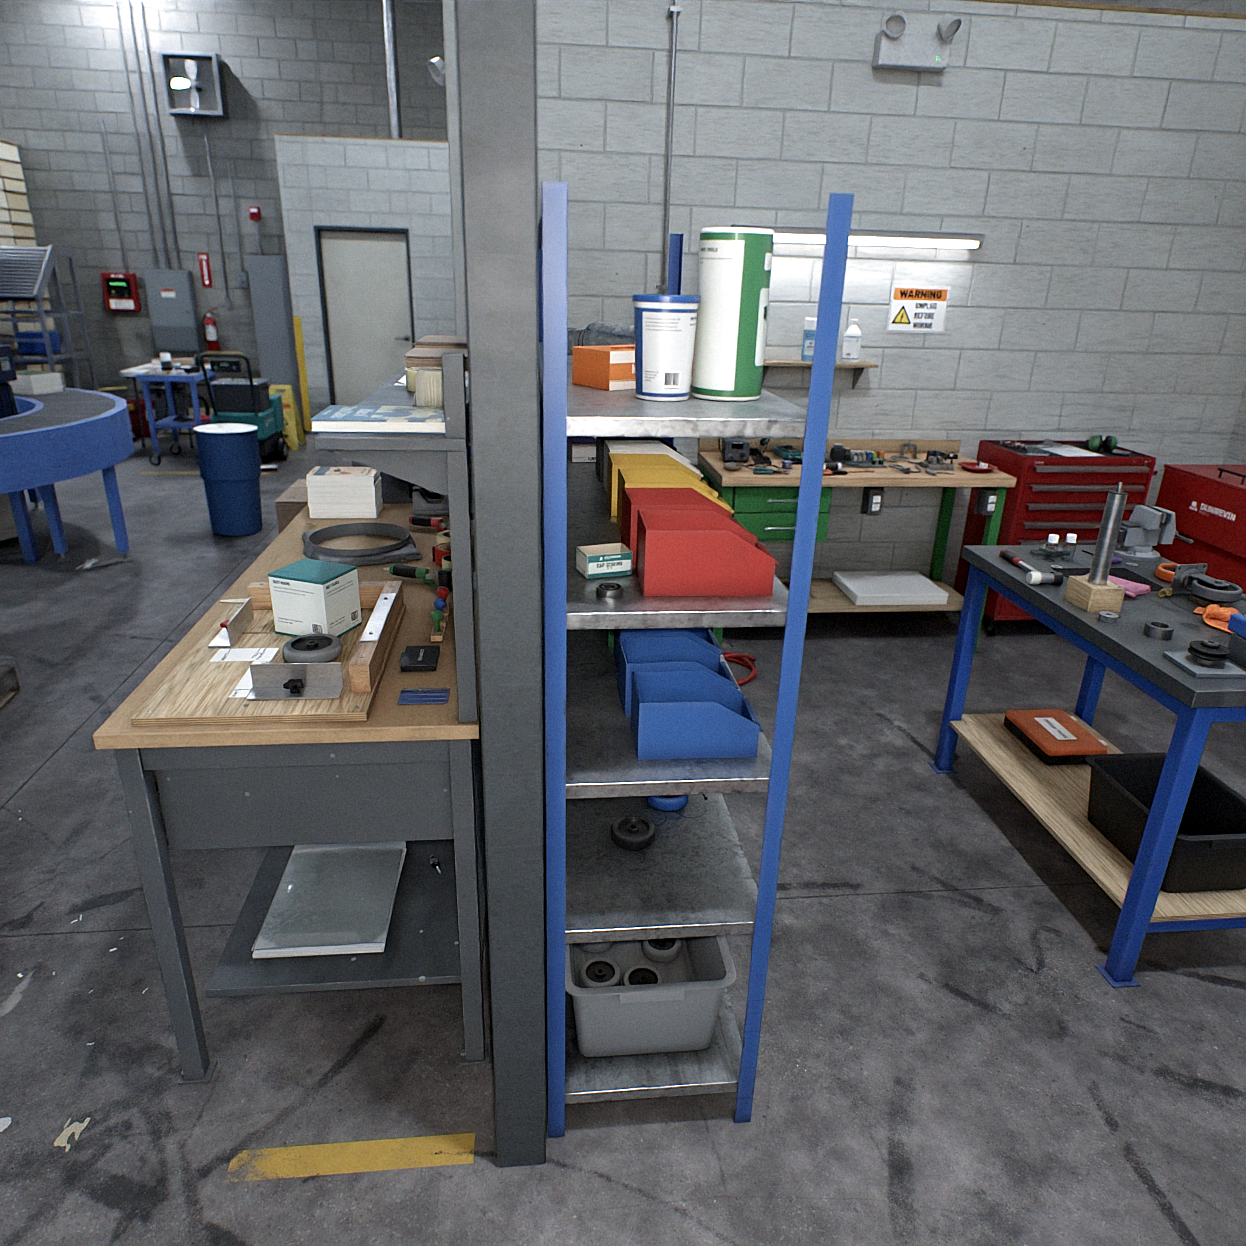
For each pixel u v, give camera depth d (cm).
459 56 109.2
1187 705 204.1
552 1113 186.5
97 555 549.8
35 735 341.4
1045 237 429.3
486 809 150.0
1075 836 260.6
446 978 201.8
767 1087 202.3
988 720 328.4
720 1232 171.3
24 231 995.0
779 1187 180.1
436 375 172.9
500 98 111.4
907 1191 180.1
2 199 953.1
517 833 152.4
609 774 160.9
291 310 940.0
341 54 989.5
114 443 514.6
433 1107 195.1
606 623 146.5
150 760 169.9
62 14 949.4
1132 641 228.8
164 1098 195.3
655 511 162.4
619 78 385.1
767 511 407.0
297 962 204.4
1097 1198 179.8
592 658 209.1
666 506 166.5
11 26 948.6
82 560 539.9
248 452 581.0
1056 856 287.3
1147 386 462.9
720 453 444.8
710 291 148.8
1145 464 428.9
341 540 286.0
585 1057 194.2
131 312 1063.7
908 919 256.9
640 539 158.1
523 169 114.6
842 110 399.2
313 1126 189.9
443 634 212.2
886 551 482.2
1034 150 414.5
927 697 394.7
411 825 185.7
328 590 200.5
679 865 189.5
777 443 451.3
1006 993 231.2
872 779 328.5
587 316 420.4
